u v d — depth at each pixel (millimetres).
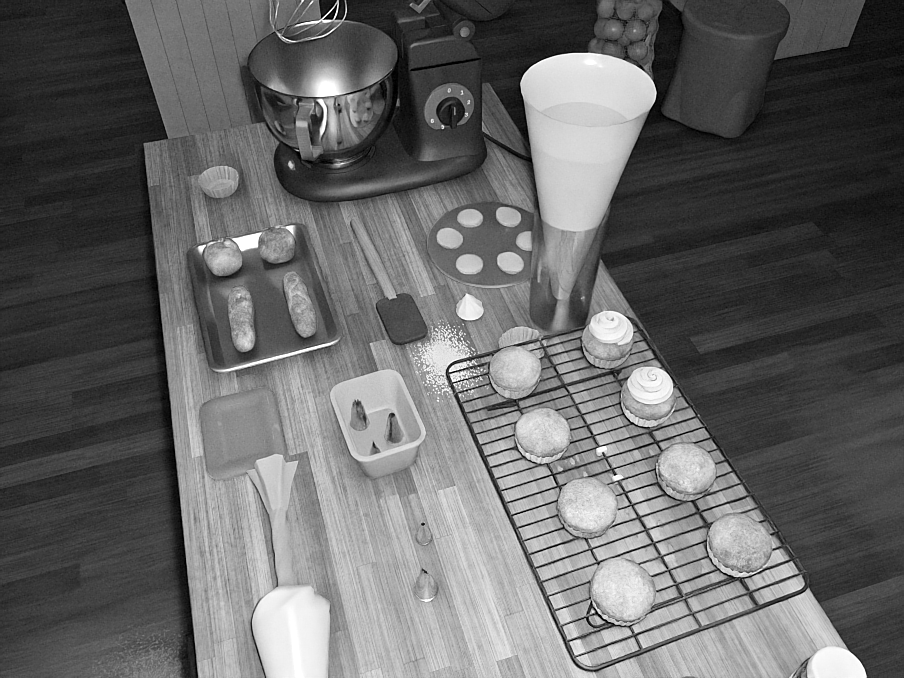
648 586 782
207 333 1097
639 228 2655
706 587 873
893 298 2439
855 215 2693
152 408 2182
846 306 2418
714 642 837
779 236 2626
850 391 2207
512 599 869
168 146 1414
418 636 843
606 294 1170
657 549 854
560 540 914
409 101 1284
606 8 2897
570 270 1203
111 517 1966
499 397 1048
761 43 2716
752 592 873
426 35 1204
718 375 2247
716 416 2155
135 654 1747
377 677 816
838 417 2150
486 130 1441
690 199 2752
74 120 3083
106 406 2187
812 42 3334
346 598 871
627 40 2944
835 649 739
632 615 767
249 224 1276
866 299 2437
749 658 826
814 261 2547
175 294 1175
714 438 946
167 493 2009
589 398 1046
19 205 2751
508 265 1192
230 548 910
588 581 829
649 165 2878
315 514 938
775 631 844
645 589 779
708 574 886
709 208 2720
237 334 1083
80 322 2392
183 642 1764
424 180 1314
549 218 1282
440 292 1175
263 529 925
